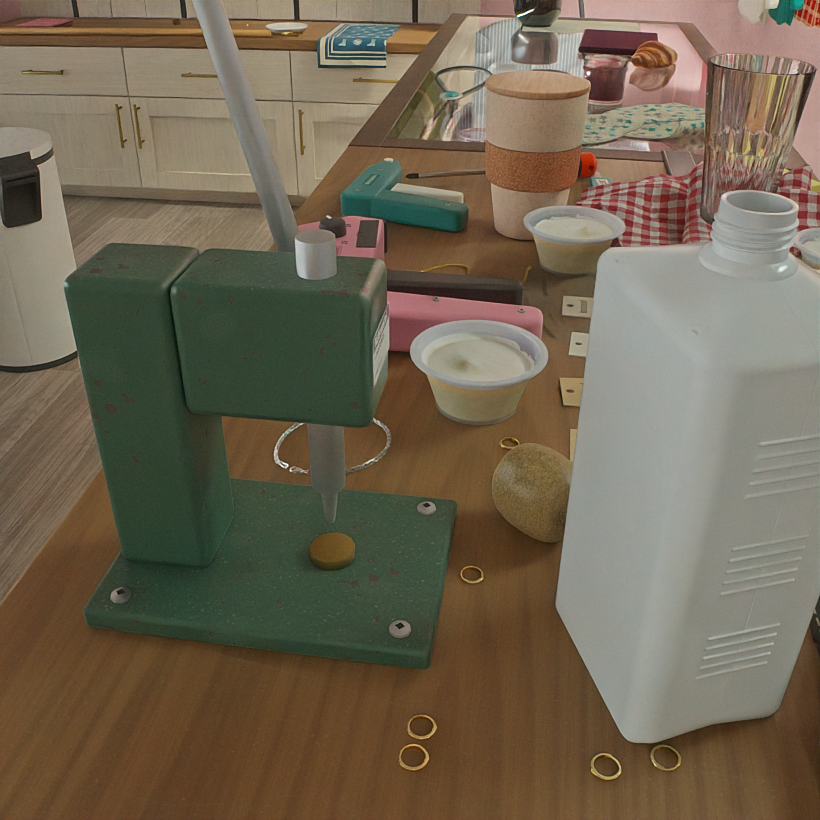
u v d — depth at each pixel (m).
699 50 1.670
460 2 3.386
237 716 0.361
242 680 0.377
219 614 0.394
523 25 1.890
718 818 0.322
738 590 0.305
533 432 0.542
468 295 0.654
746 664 0.330
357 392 0.350
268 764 0.342
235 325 0.342
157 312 0.345
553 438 0.536
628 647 0.334
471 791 0.332
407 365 0.612
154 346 0.353
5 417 2.213
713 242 0.288
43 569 0.435
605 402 0.329
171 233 3.300
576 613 0.385
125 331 0.351
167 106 3.338
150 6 3.564
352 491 0.471
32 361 2.401
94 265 0.354
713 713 0.342
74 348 2.471
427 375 0.549
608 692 0.359
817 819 0.321
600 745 0.350
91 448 2.099
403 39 3.145
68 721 0.357
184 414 0.372
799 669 0.383
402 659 0.379
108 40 3.231
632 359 0.303
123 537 0.412
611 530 0.337
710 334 0.261
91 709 0.363
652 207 0.858
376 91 3.194
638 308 0.293
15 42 3.284
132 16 3.596
